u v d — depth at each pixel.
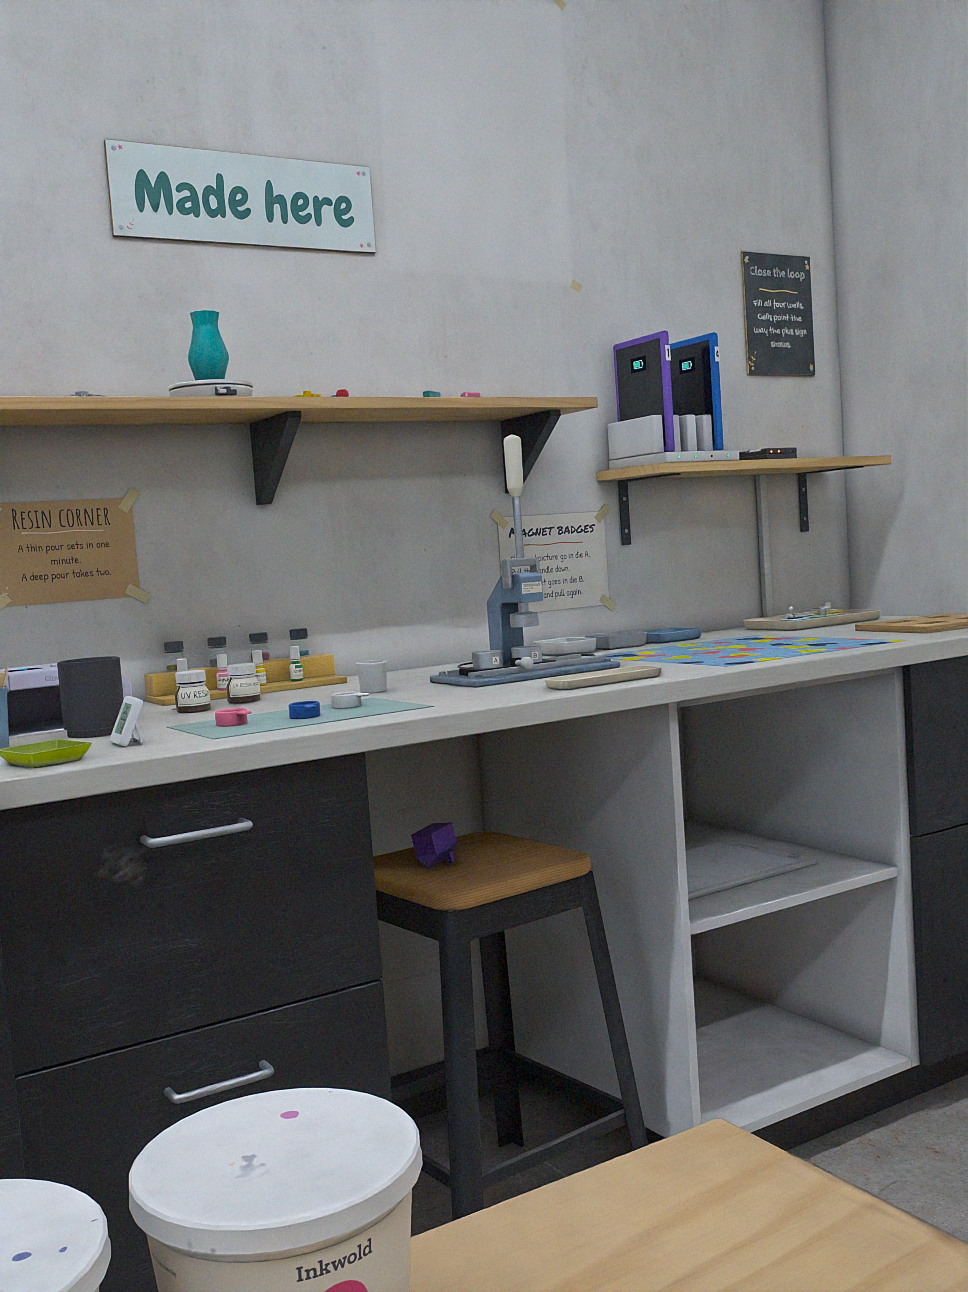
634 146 2.707
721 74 2.826
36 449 2.086
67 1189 0.398
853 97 2.935
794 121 2.947
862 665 2.173
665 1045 2.115
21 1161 1.429
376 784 2.435
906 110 2.814
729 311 2.862
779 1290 0.459
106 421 2.090
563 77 2.606
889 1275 0.464
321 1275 0.378
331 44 2.335
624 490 2.716
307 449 2.337
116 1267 1.561
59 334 2.099
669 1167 0.554
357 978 1.721
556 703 1.841
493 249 2.532
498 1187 2.213
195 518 2.231
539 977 2.437
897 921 2.342
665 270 2.762
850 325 3.011
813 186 2.985
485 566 2.547
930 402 2.838
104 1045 1.544
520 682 2.076
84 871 1.525
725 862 2.407
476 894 1.873
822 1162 2.221
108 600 2.156
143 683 2.192
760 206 2.900
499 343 2.546
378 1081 1.744
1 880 1.475
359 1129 0.427
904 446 2.912
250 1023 1.643
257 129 2.266
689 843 2.611
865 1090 2.373
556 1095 2.564
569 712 1.853
